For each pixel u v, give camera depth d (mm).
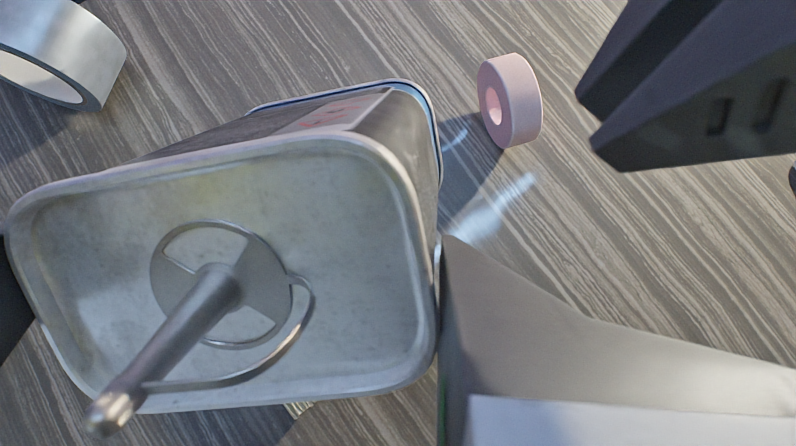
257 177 77
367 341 86
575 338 54
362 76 420
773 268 380
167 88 417
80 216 83
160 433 351
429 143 143
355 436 350
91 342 93
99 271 87
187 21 433
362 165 74
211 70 421
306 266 82
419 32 430
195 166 73
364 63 423
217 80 419
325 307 84
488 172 399
